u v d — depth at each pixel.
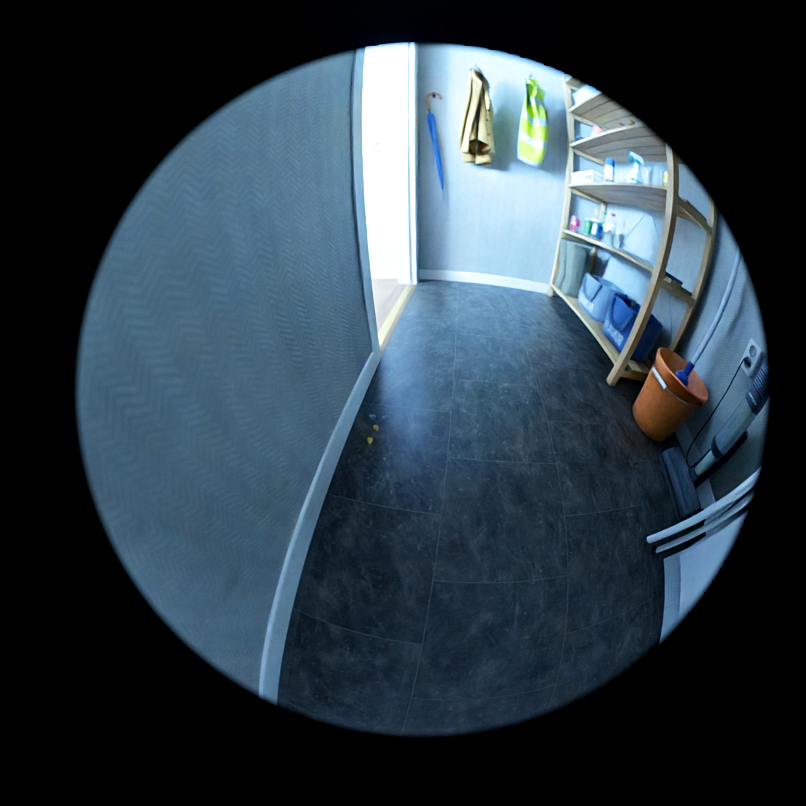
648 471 0.484
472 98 0.509
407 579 0.370
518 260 1.386
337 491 0.512
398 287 1.454
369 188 1.149
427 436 0.634
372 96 0.587
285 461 0.361
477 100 0.512
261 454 0.297
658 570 0.250
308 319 0.398
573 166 0.783
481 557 0.400
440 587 0.357
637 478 0.477
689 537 0.186
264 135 0.124
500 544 0.418
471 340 0.980
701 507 0.309
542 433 0.629
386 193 1.174
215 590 0.138
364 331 0.703
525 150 0.752
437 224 1.305
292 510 0.372
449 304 1.252
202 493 0.174
